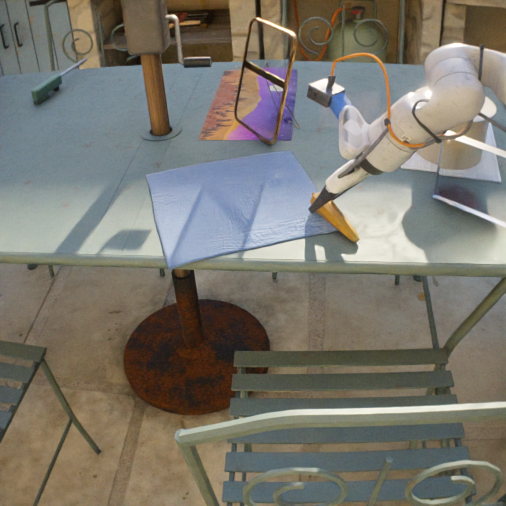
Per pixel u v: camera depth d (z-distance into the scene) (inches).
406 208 39.09
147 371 64.44
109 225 39.16
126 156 46.61
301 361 43.80
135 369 64.94
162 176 43.67
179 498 53.46
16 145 49.85
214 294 76.21
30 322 73.35
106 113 53.59
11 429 60.04
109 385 65.10
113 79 60.56
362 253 35.57
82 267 81.79
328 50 114.24
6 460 56.79
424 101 29.32
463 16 98.18
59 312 74.69
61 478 55.24
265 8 99.64
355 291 75.38
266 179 42.46
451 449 36.72
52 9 101.46
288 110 51.69
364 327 70.31
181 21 112.77
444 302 72.82
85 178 44.29
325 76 57.92
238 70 60.11
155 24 42.26
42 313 74.85
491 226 37.11
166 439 59.01
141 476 55.50
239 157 45.30
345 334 69.60
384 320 71.03
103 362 67.69
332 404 40.49
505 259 34.42
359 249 35.89
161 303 75.31
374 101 52.78
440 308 72.02
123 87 58.47
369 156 32.30
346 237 36.88
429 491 34.40
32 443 58.62
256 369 64.38
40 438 59.16
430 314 51.44
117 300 76.10
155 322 70.56
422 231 37.02
